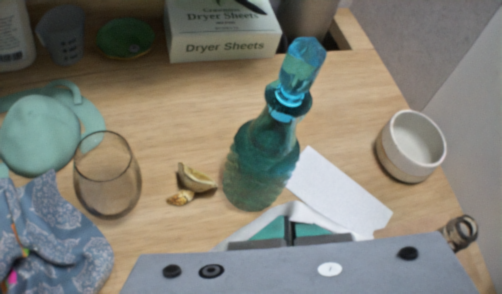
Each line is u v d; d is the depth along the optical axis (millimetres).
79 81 589
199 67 649
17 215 410
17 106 492
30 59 577
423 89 662
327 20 701
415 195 602
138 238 485
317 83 682
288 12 698
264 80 661
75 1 595
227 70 657
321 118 643
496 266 540
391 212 574
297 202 192
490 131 533
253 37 637
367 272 114
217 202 532
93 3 613
